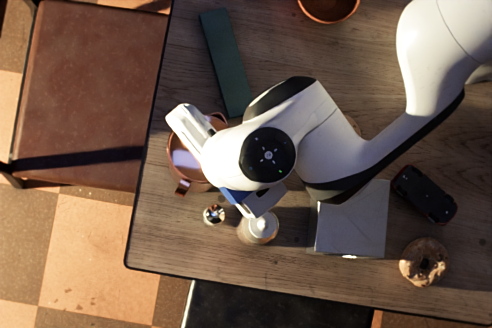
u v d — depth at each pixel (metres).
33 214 2.259
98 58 1.851
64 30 1.851
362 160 1.099
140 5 2.349
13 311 2.225
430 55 0.970
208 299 1.815
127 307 2.255
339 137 1.107
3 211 2.252
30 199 2.262
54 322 2.232
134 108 1.846
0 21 1.643
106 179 1.823
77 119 1.832
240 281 1.544
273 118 1.069
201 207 1.552
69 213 2.268
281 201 1.567
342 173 1.107
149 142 1.557
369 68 1.611
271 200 1.205
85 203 2.275
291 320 1.826
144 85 1.853
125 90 1.848
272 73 1.592
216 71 1.557
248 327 1.816
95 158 1.826
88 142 1.828
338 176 1.109
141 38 1.864
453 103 1.017
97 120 1.835
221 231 1.551
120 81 1.850
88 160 1.824
